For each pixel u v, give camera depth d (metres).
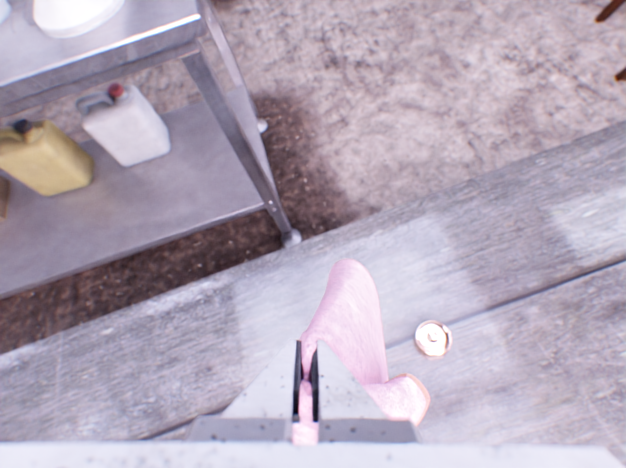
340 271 0.284
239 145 0.915
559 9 1.712
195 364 0.550
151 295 1.420
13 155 1.198
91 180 1.381
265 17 2.063
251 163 0.980
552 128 1.446
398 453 0.074
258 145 1.330
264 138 1.675
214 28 1.267
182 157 1.367
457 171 1.433
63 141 1.283
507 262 0.539
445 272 0.547
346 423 0.093
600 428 0.438
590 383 0.458
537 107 1.500
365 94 1.689
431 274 0.550
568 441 0.437
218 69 1.938
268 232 1.456
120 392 0.551
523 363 0.479
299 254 0.600
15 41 0.665
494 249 0.550
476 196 0.593
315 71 1.810
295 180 1.544
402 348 0.511
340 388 0.113
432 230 0.580
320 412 0.102
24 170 1.253
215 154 1.346
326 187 1.503
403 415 0.178
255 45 1.973
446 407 0.472
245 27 2.054
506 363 0.482
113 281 1.477
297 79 1.806
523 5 1.763
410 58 1.739
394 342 0.516
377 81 1.711
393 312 0.535
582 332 0.484
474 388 0.476
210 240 1.485
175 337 0.574
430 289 0.540
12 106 0.684
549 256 0.533
